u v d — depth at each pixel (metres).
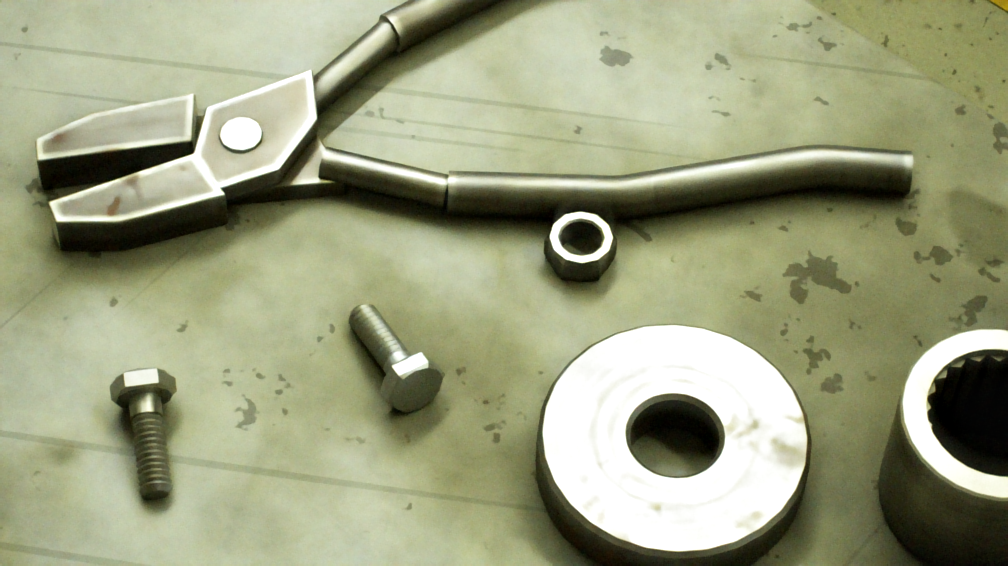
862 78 0.563
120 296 0.527
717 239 0.538
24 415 0.511
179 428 0.510
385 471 0.505
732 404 0.501
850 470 0.507
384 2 0.572
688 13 0.572
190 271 0.531
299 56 0.563
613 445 0.496
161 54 0.563
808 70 0.564
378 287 0.530
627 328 0.525
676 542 0.484
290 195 0.540
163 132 0.538
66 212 0.526
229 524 0.498
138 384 0.503
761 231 0.539
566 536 0.496
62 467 0.505
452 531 0.498
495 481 0.505
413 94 0.558
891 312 0.528
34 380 0.516
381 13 0.571
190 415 0.512
